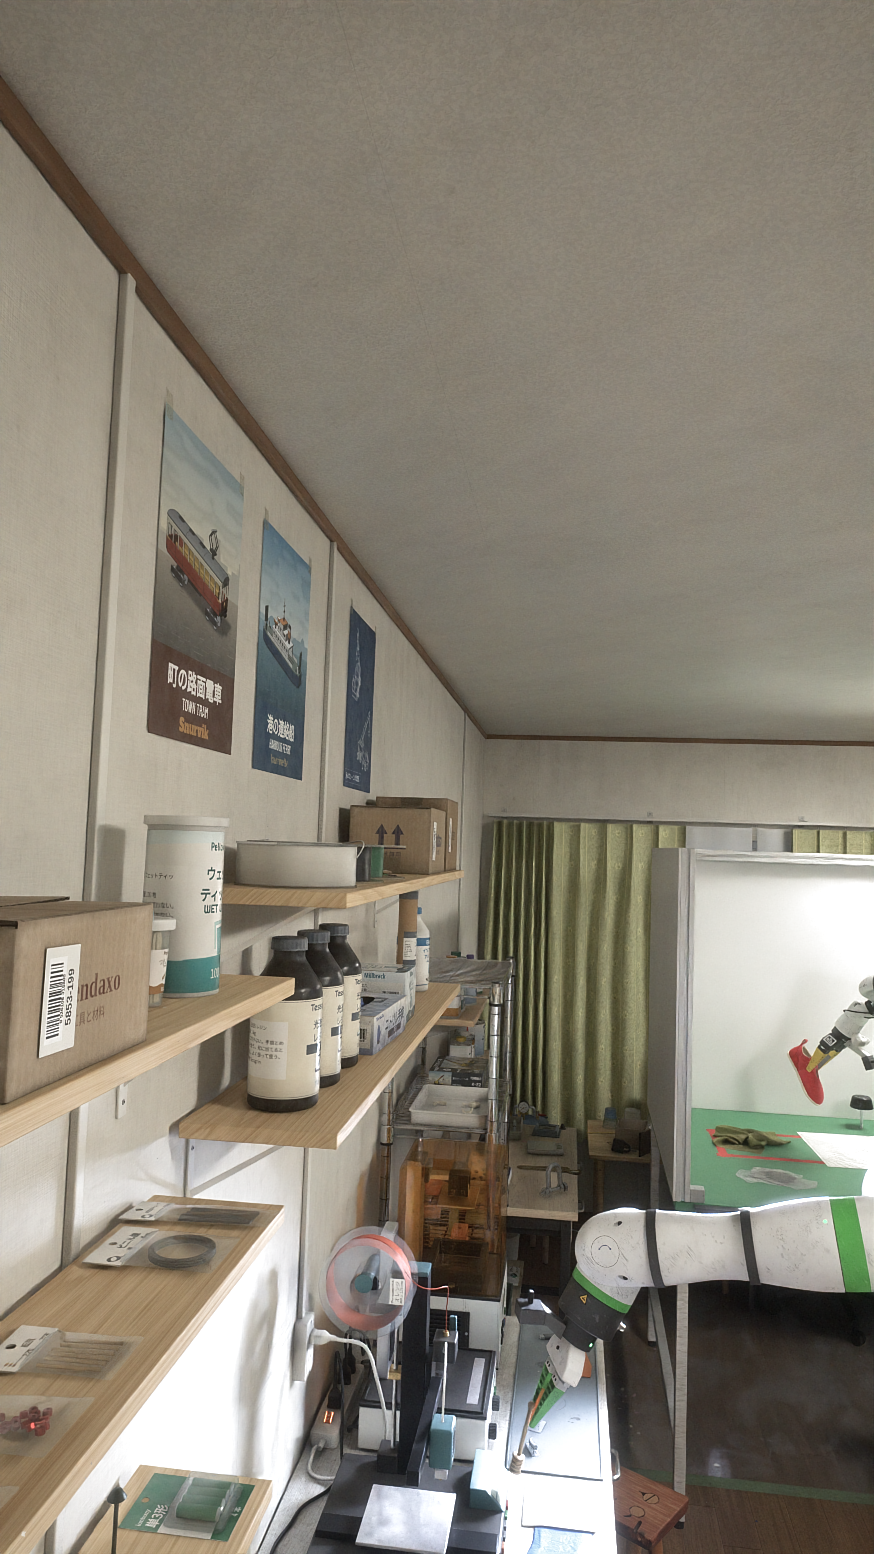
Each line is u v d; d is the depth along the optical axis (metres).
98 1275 0.866
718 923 3.755
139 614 1.026
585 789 4.962
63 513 0.870
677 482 1.520
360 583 2.067
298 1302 1.709
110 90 0.757
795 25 0.677
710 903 3.764
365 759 2.152
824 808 4.809
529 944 4.839
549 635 2.645
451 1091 2.665
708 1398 3.304
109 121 0.790
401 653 2.573
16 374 0.793
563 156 0.812
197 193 0.875
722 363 1.146
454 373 1.193
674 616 2.385
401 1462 1.612
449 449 1.423
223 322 1.092
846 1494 2.828
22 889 0.819
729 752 4.886
